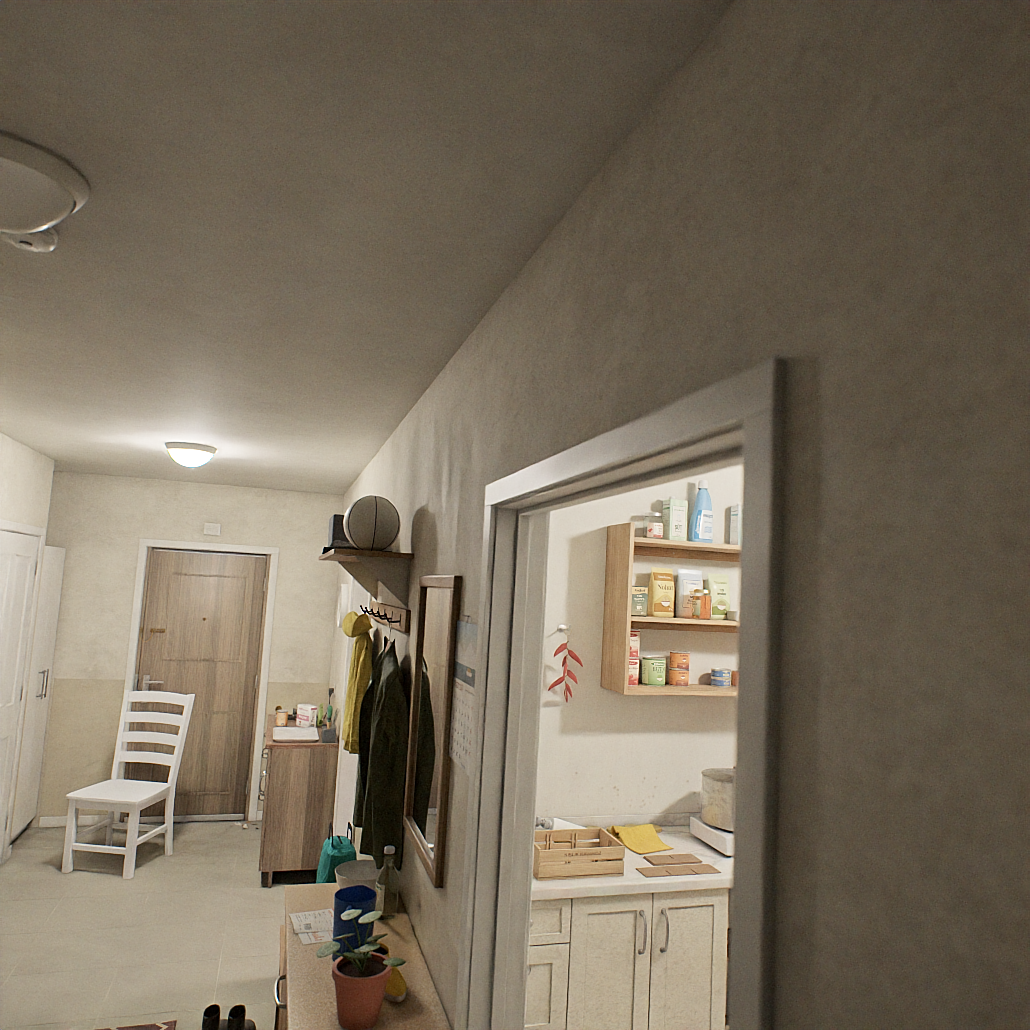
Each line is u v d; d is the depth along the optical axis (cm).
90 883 461.7
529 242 156.9
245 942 398.0
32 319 223.6
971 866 51.4
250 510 615.5
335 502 635.5
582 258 133.3
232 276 183.3
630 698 334.3
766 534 73.8
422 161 129.1
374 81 109.2
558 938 257.2
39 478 493.8
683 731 340.4
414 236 157.1
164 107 118.0
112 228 160.9
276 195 143.3
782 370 75.2
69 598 573.3
